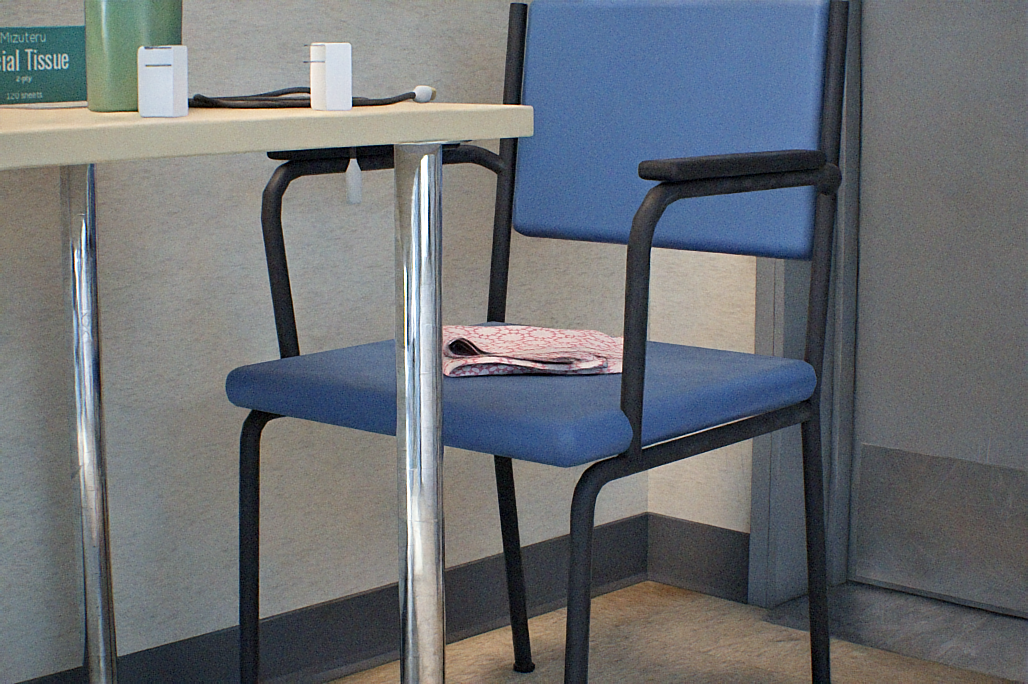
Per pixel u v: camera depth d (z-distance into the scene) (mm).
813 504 1995
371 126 1387
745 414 1862
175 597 2143
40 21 1925
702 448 1801
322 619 2313
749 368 1913
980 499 2541
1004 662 2340
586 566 1673
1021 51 2417
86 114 1427
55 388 1993
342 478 2318
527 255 2521
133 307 2058
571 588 1677
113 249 2030
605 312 2652
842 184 2601
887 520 2656
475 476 2493
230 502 2190
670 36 2081
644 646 2460
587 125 2157
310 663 2305
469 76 2404
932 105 2526
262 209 1976
